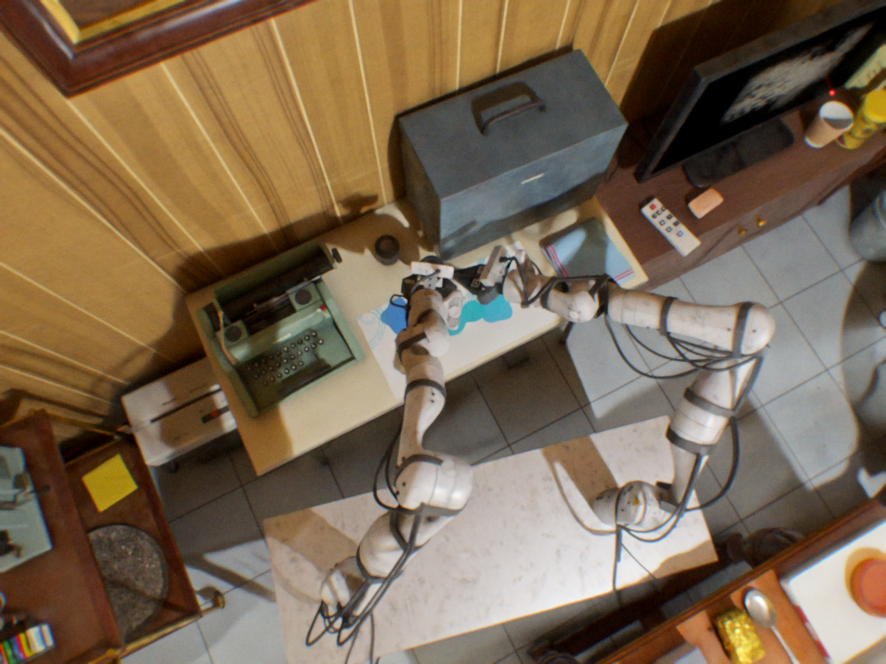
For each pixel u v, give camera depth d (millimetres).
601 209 1655
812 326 2351
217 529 2115
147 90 950
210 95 1020
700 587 2085
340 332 1528
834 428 2243
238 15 869
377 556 1040
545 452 1579
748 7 1610
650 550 1516
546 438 2218
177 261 1413
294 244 1601
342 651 1443
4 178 967
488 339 1549
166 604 1816
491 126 1297
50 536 1421
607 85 1632
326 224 1587
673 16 1479
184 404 1841
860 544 1388
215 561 2086
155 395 1839
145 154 1069
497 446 2208
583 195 1571
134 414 1823
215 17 861
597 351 2311
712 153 1871
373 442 2206
